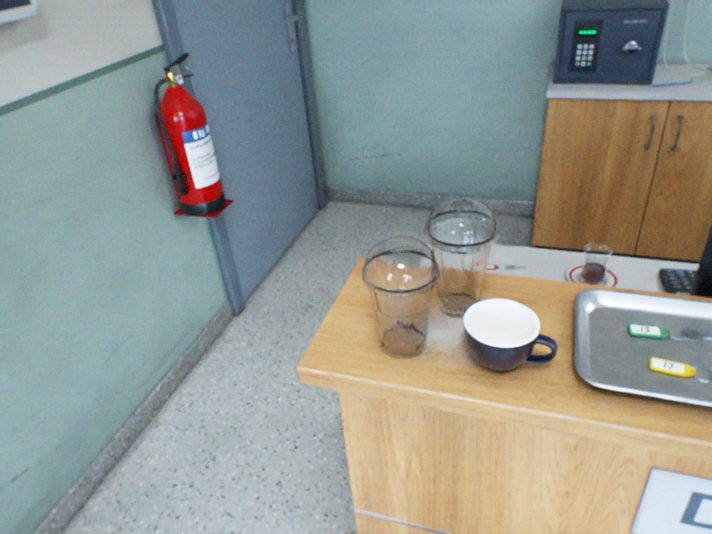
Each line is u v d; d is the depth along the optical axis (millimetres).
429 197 3165
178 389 2123
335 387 732
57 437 1611
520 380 685
